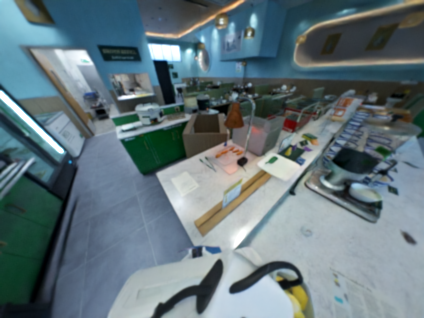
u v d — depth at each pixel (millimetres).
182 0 3702
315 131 1054
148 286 139
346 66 3728
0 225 896
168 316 84
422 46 2740
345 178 670
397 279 427
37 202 1241
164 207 1563
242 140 1157
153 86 3791
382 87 3386
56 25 2268
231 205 466
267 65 5607
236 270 81
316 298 401
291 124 1398
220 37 5543
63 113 2759
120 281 996
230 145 1215
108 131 3774
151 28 5855
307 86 4742
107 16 2590
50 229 1235
